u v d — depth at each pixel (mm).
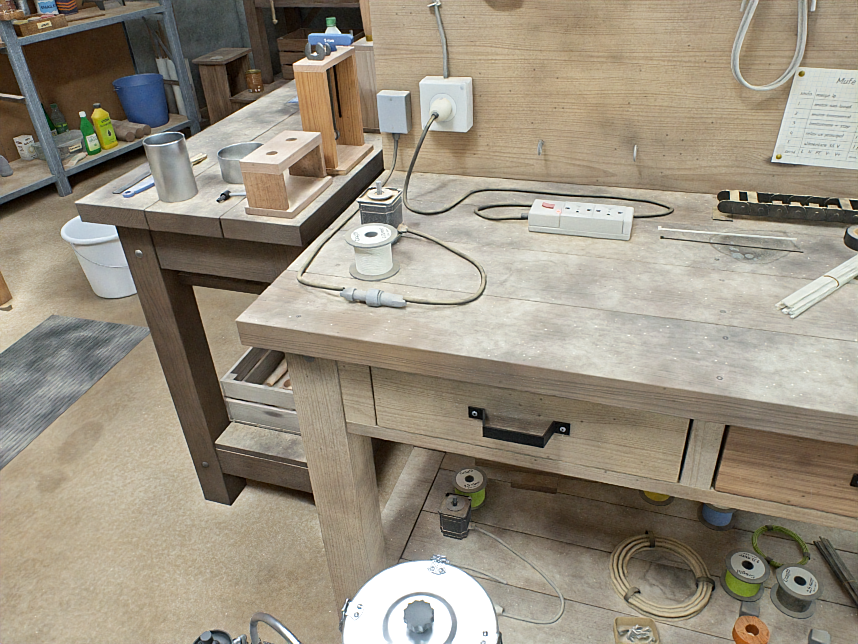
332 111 1380
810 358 796
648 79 1118
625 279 964
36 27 3327
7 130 3700
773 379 768
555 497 1498
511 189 1233
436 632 682
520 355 828
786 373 775
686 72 1095
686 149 1158
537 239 1079
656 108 1138
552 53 1142
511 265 1013
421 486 1543
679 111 1129
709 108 1112
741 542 1378
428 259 1041
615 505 1472
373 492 1190
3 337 2512
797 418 738
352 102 1426
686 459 868
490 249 1058
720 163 1153
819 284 901
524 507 1479
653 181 1204
